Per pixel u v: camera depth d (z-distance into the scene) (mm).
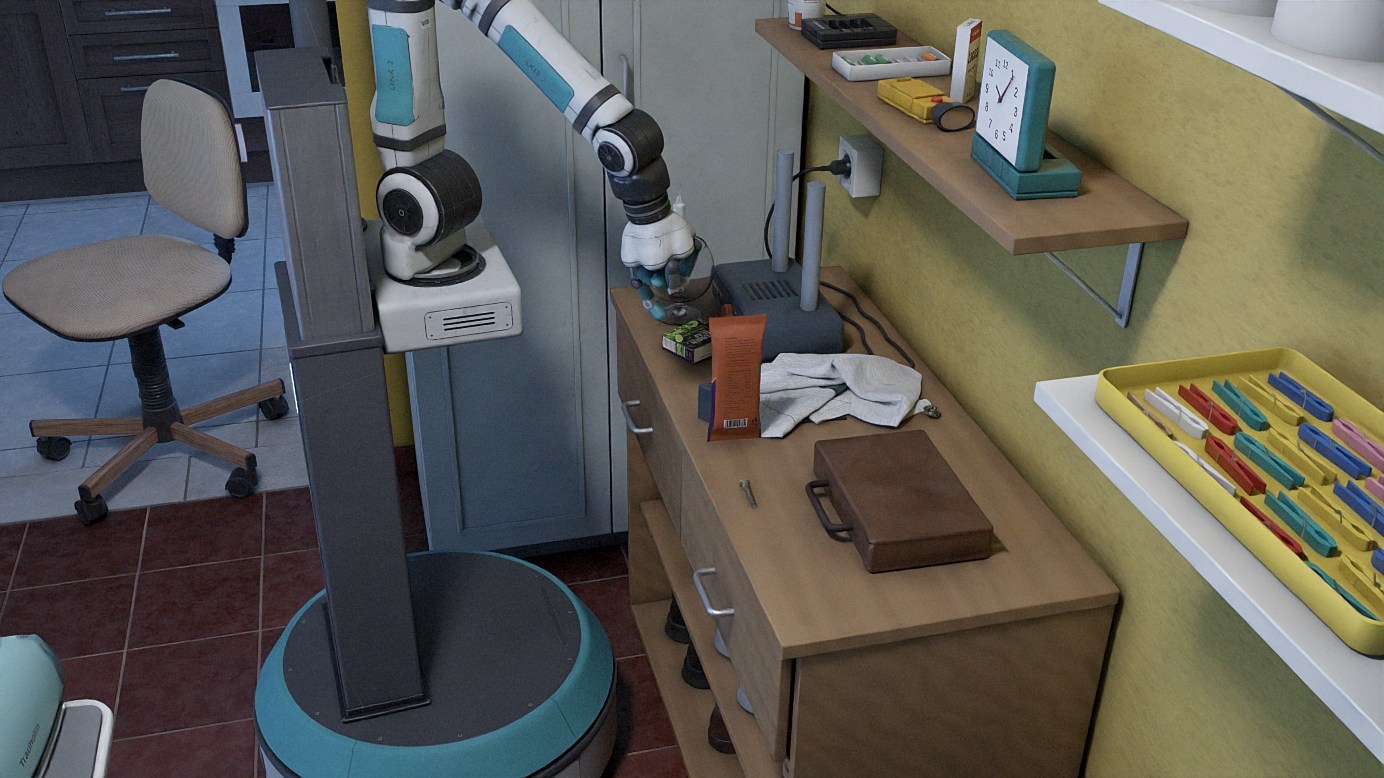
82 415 3388
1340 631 896
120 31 4368
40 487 3103
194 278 2917
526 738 2087
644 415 2159
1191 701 1490
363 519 1925
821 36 1934
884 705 1585
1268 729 1360
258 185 4792
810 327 2051
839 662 1532
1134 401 1156
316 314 1767
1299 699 1307
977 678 1603
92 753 1193
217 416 3391
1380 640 876
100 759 1185
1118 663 1635
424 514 2974
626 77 2314
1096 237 1369
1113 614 1633
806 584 1589
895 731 1612
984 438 1883
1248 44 872
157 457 3221
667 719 2464
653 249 1716
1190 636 1477
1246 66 877
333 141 1665
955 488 1682
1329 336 1206
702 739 2315
